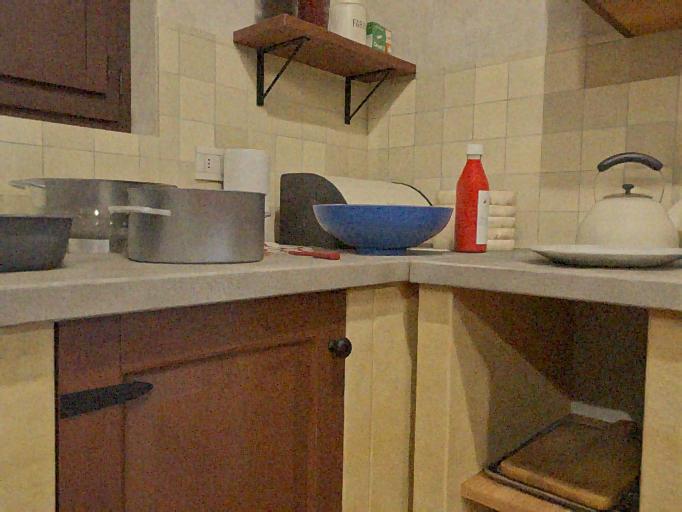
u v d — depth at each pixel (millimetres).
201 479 715
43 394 565
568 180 1388
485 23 1535
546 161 1424
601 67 1328
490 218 1323
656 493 743
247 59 1449
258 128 1488
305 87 1606
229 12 1411
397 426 1028
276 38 1370
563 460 1017
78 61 1236
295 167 1595
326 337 871
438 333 964
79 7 1232
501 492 974
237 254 798
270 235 1541
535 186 1445
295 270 773
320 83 1650
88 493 606
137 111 1343
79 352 589
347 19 1524
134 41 1340
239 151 1297
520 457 1026
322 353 867
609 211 1147
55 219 637
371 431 973
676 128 1229
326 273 820
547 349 1267
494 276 857
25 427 555
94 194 915
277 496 815
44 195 926
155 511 669
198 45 1340
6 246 603
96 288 569
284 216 1432
